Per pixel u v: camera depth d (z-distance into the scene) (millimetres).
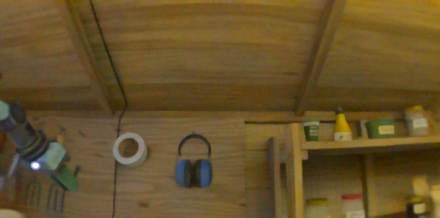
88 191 772
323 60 674
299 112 860
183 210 767
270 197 788
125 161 736
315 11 593
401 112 894
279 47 689
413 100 869
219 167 811
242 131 848
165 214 761
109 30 628
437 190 605
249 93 839
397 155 878
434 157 876
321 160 871
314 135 637
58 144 394
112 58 707
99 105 876
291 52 703
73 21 556
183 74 768
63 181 423
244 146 833
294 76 778
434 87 805
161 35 652
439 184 840
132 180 790
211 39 668
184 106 888
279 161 762
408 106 900
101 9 576
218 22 626
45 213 738
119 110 901
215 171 807
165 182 792
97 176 789
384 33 632
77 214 746
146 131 840
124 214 755
